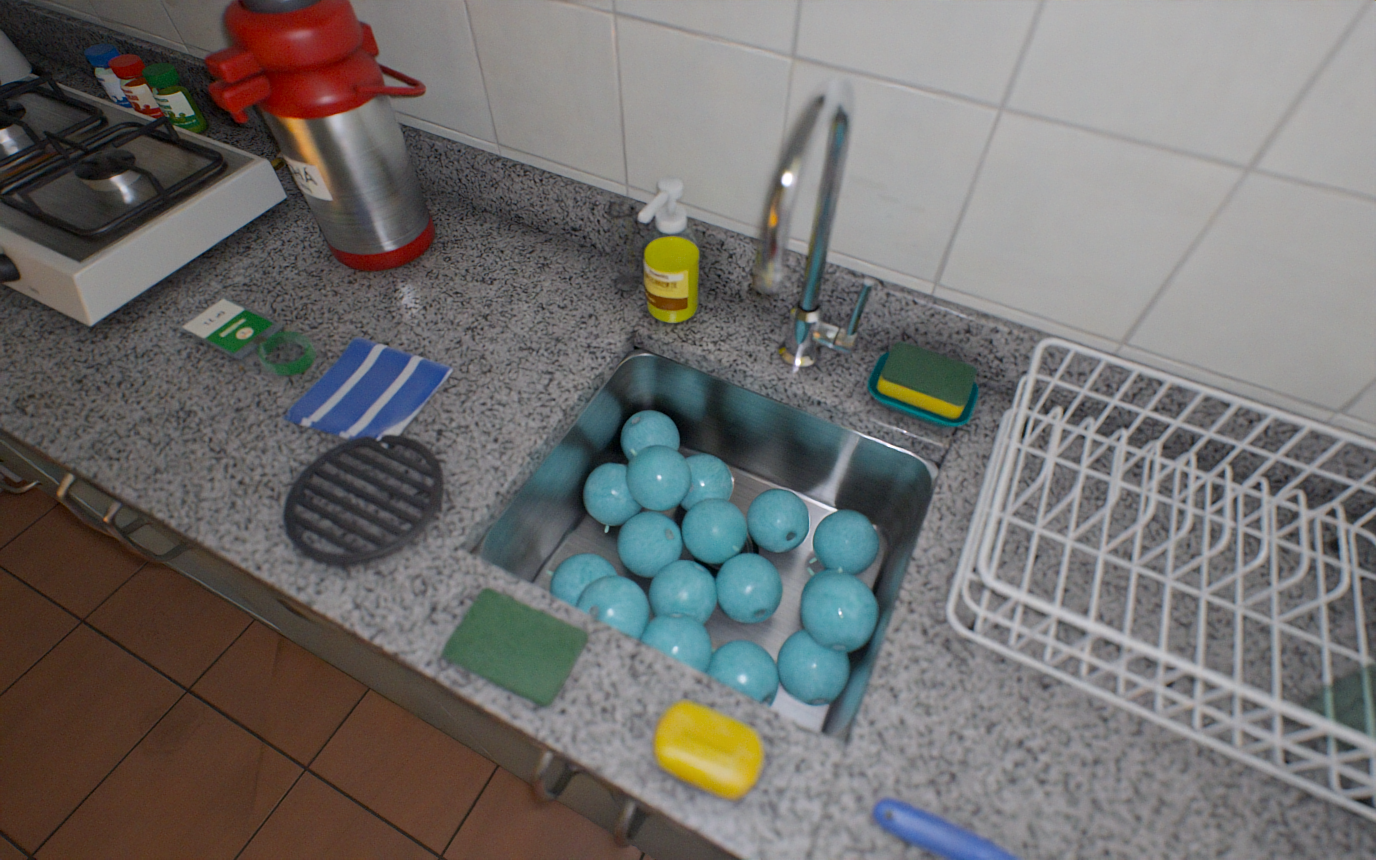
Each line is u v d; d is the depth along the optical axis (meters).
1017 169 0.633
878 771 0.549
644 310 0.870
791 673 0.720
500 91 0.845
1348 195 0.536
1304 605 0.646
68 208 0.844
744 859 0.515
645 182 0.844
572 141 0.851
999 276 0.719
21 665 1.458
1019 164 0.629
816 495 0.917
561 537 0.872
